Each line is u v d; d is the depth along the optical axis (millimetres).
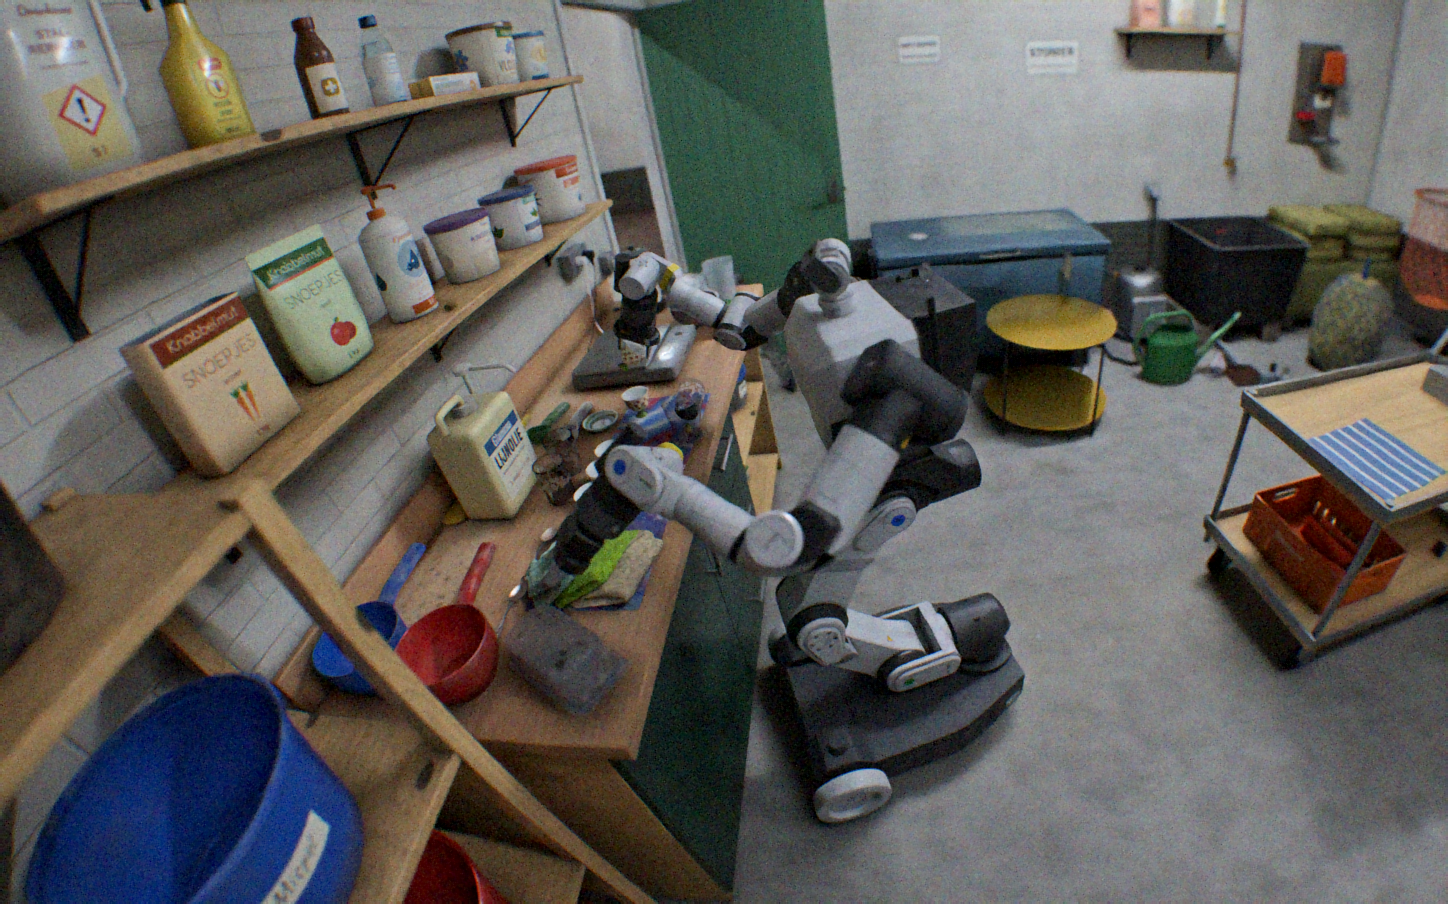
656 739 950
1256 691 1532
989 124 3248
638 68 2867
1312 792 1246
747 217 3265
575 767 825
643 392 1532
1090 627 1836
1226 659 1645
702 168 3122
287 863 410
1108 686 1644
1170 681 1620
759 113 2965
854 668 1440
